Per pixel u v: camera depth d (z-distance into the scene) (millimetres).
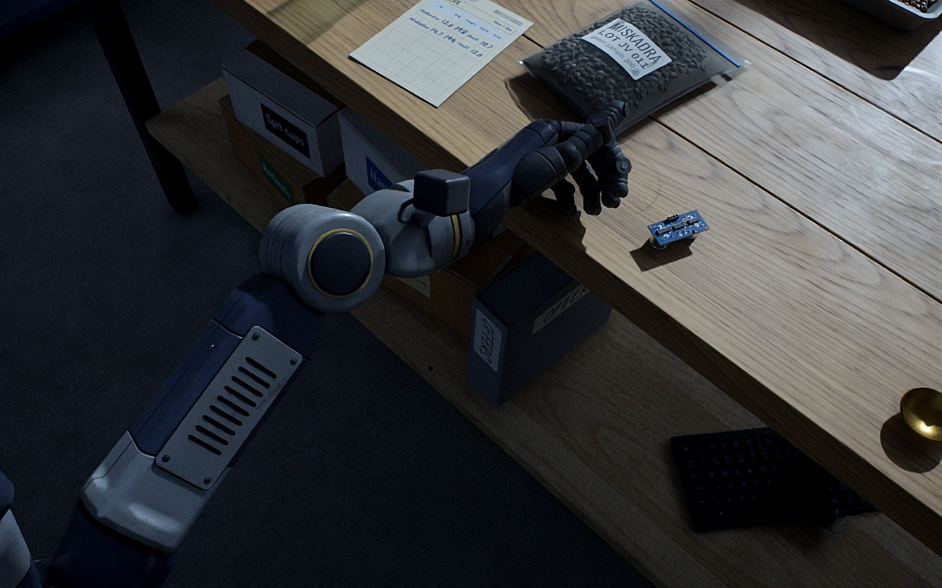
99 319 1650
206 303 1679
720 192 681
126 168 1870
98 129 1934
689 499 1175
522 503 1471
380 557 1410
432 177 457
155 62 2066
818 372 590
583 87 711
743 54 777
